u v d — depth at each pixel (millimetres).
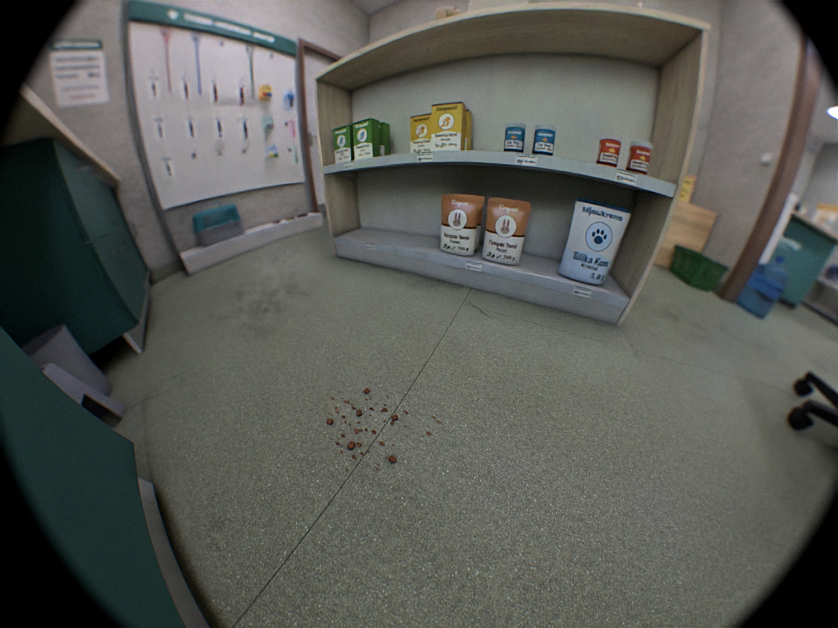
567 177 633
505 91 572
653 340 496
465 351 513
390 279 866
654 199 425
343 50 1488
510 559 147
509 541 168
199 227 940
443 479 256
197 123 762
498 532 181
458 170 821
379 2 1257
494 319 631
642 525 131
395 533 184
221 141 972
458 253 797
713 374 320
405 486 245
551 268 719
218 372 380
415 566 147
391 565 146
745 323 489
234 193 1238
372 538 175
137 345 344
